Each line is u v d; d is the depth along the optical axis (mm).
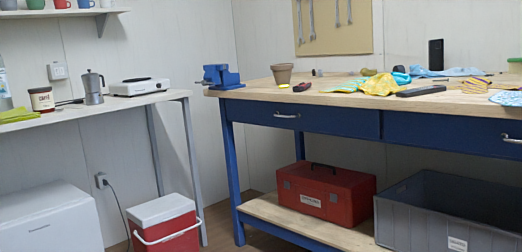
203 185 2878
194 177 2249
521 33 1640
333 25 2271
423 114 1332
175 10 2589
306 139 2631
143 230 2068
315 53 2406
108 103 1920
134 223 2145
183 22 2636
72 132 2243
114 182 2435
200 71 2763
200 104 2790
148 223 2071
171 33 2587
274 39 2648
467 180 1759
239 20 2856
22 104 2065
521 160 1163
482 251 1380
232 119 2089
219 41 2842
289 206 2150
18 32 2020
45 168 2169
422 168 2082
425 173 1902
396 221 1618
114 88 2140
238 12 2845
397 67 1773
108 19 2311
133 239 2218
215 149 2916
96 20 2252
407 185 1821
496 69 1735
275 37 2637
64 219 1741
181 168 2741
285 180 2129
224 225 2593
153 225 2098
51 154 2182
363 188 1897
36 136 2124
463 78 1636
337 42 2276
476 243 1390
